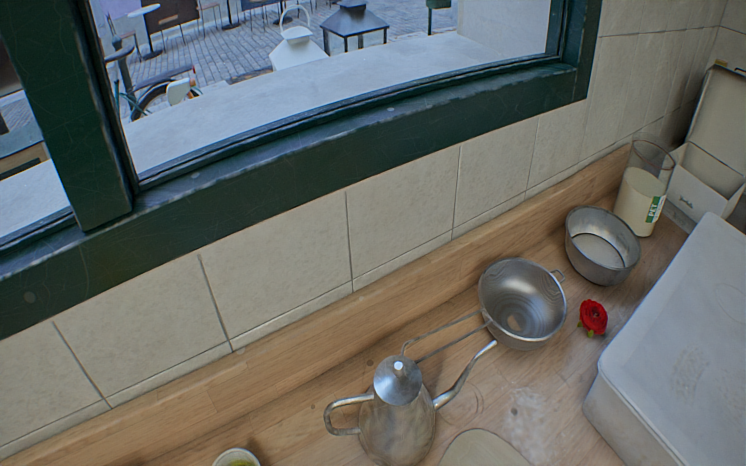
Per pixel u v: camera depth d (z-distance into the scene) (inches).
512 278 28.70
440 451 19.92
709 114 35.66
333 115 18.95
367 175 19.90
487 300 26.63
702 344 18.02
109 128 13.02
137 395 18.17
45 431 15.72
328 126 18.59
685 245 24.03
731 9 38.31
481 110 22.11
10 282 12.05
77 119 11.53
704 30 37.72
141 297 15.99
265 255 18.79
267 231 18.23
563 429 20.00
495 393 22.16
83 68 10.93
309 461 19.77
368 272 23.42
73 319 14.37
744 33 37.75
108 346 15.99
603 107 30.12
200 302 17.93
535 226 29.69
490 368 23.41
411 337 25.43
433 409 19.93
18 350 13.31
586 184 31.87
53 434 16.07
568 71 25.03
